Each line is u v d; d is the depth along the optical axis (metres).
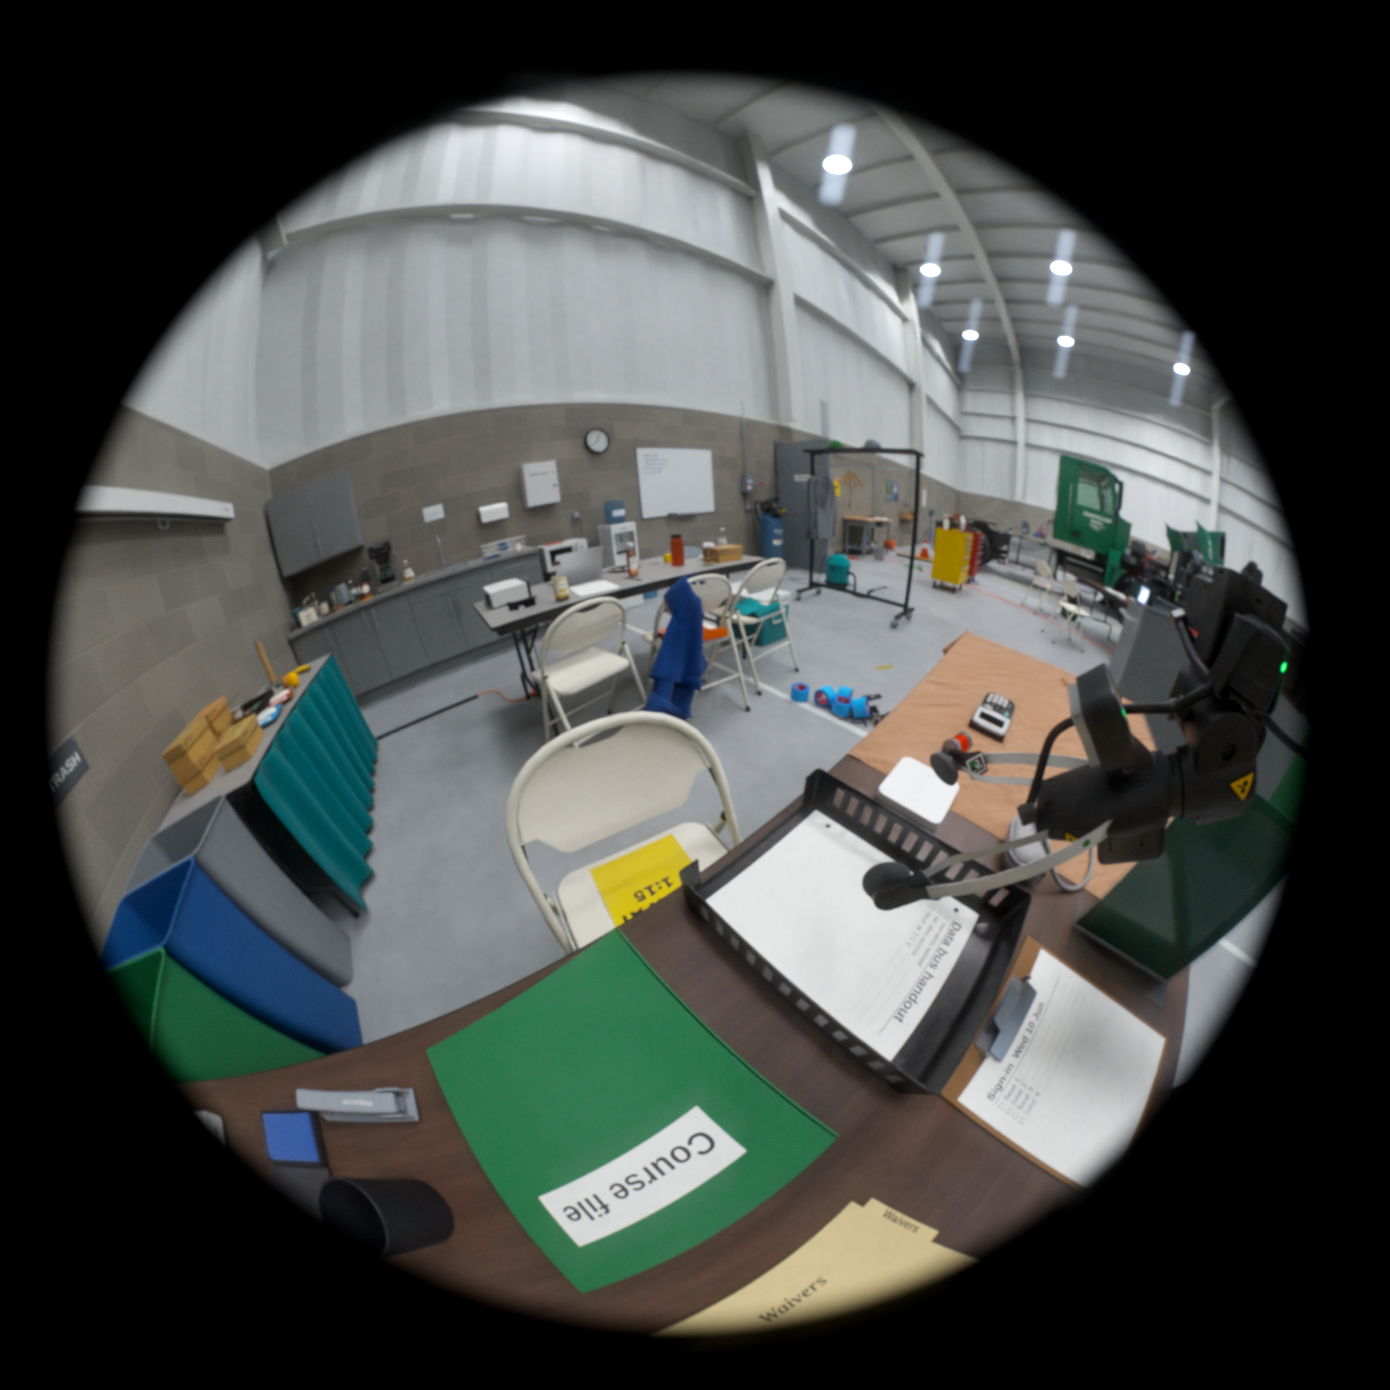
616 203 1.672
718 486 4.625
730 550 2.250
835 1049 0.224
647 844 0.817
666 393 3.679
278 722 0.893
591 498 3.682
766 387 4.458
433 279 1.439
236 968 0.270
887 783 0.498
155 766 0.384
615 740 0.675
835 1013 0.254
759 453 4.787
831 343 4.677
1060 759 0.182
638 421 3.550
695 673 1.764
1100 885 0.252
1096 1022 0.116
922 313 5.975
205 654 0.813
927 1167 0.088
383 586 2.363
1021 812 0.160
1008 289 3.086
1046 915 0.263
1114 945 0.172
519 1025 0.240
